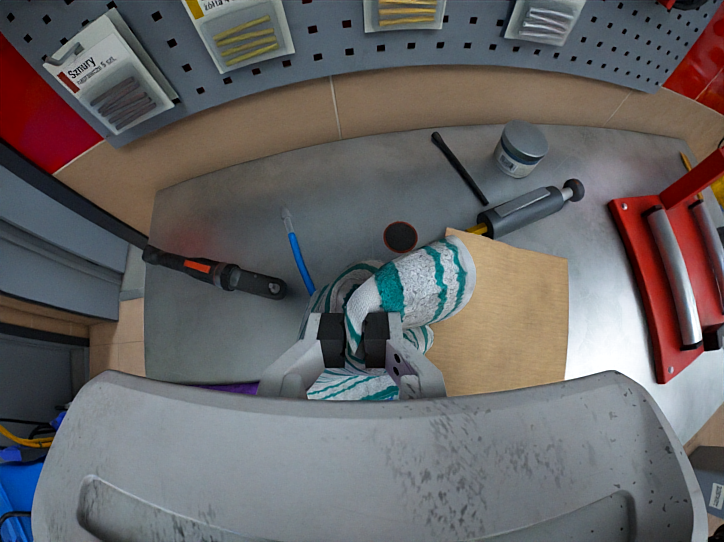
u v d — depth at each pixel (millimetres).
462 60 287
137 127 282
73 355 1261
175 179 426
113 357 1247
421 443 57
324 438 59
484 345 321
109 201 415
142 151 340
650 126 398
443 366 320
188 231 404
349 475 52
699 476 552
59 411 1018
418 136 427
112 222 467
